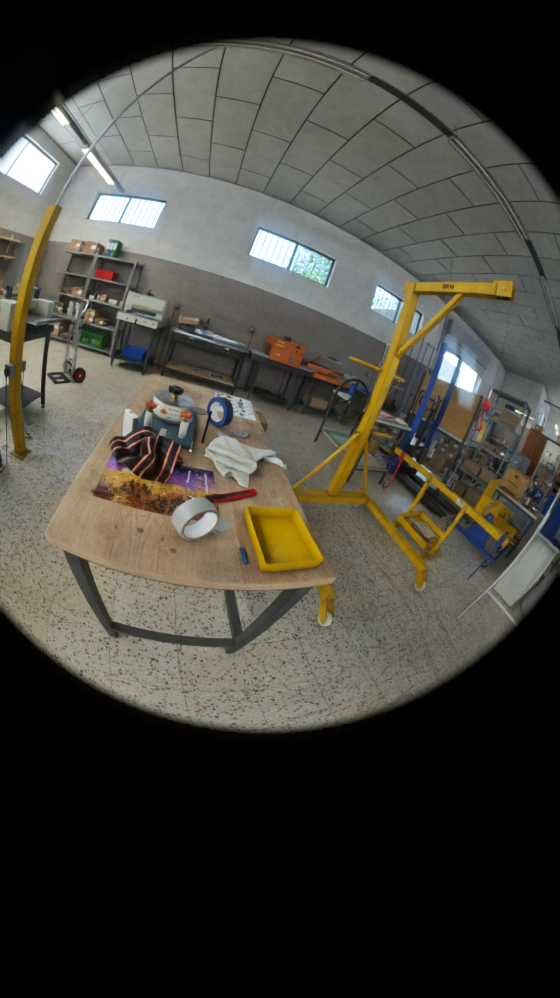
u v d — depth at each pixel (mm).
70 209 3135
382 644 670
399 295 5354
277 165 2969
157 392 886
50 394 2009
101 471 490
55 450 1380
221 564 387
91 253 3357
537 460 4974
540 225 921
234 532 489
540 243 1190
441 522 2143
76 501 365
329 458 1826
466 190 1579
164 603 773
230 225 4185
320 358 5360
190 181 3688
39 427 1477
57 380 2355
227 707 243
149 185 3505
